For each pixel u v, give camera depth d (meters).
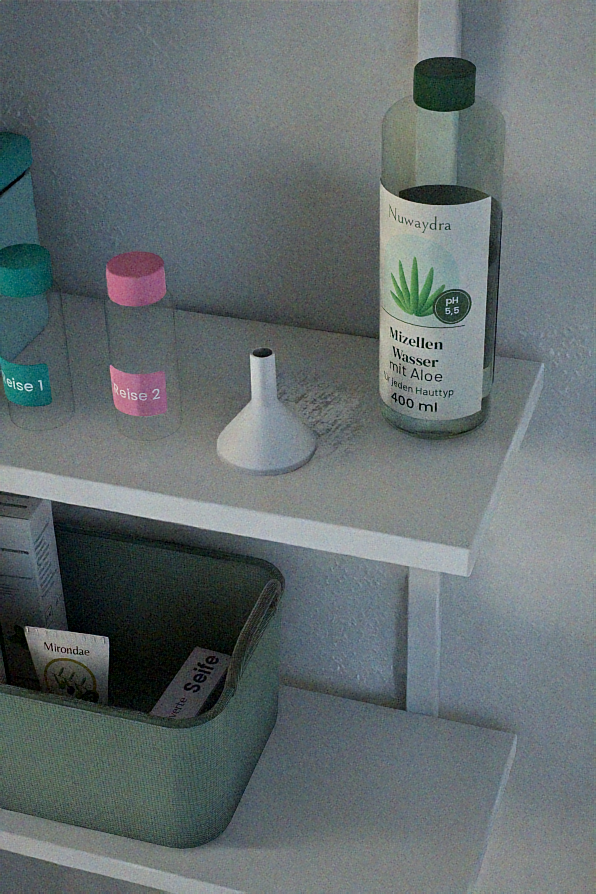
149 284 0.814
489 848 1.183
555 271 0.904
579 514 0.991
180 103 0.922
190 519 0.826
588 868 1.161
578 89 0.841
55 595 1.089
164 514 0.830
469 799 1.044
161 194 0.961
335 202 0.925
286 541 0.813
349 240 0.936
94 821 1.018
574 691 1.072
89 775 0.991
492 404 0.887
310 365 0.927
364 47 0.867
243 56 0.893
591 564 1.009
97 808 1.009
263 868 1.000
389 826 1.026
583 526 0.995
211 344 0.950
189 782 0.970
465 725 1.101
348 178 0.914
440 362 0.827
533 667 1.072
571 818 1.139
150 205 0.967
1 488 0.858
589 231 0.883
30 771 1.007
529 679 1.079
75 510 1.129
